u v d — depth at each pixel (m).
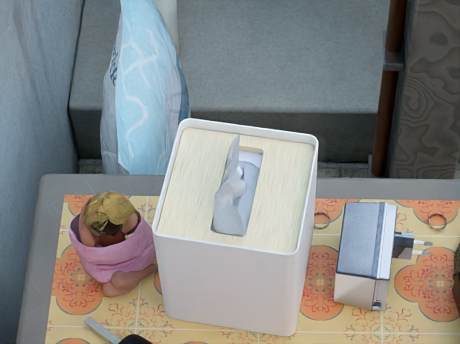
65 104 1.834
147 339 1.153
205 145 1.106
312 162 1.091
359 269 1.117
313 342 1.146
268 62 1.874
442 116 1.571
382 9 1.932
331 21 1.920
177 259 1.065
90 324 1.154
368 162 1.777
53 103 1.737
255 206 1.066
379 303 1.153
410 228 1.216
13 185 1.483
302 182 1.079
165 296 1.130
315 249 1.206
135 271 1.176
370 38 1.897
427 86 1.521
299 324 1.158
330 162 1.932
